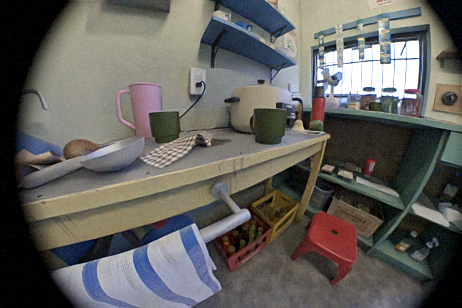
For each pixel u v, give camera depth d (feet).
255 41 1.322
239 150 0.653
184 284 0.256
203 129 1.674
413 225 1.074
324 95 1.537
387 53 1.134
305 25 2.442
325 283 1.082
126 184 0.266
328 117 2.817
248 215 0.404
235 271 1.454
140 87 0.778
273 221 2.333
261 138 0.813
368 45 1.649
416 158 0.934
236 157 0.552
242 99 1.104
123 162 0.304
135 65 0.899
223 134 1.221
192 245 0.256
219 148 0.683
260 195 3.411
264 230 1.931
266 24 1.666
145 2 0.569
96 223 0.233
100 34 0.479
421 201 0.821
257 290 1.144
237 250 1.752
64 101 0.451
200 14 1.089
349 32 1.632
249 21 1.590
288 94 1.123
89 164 0.204
